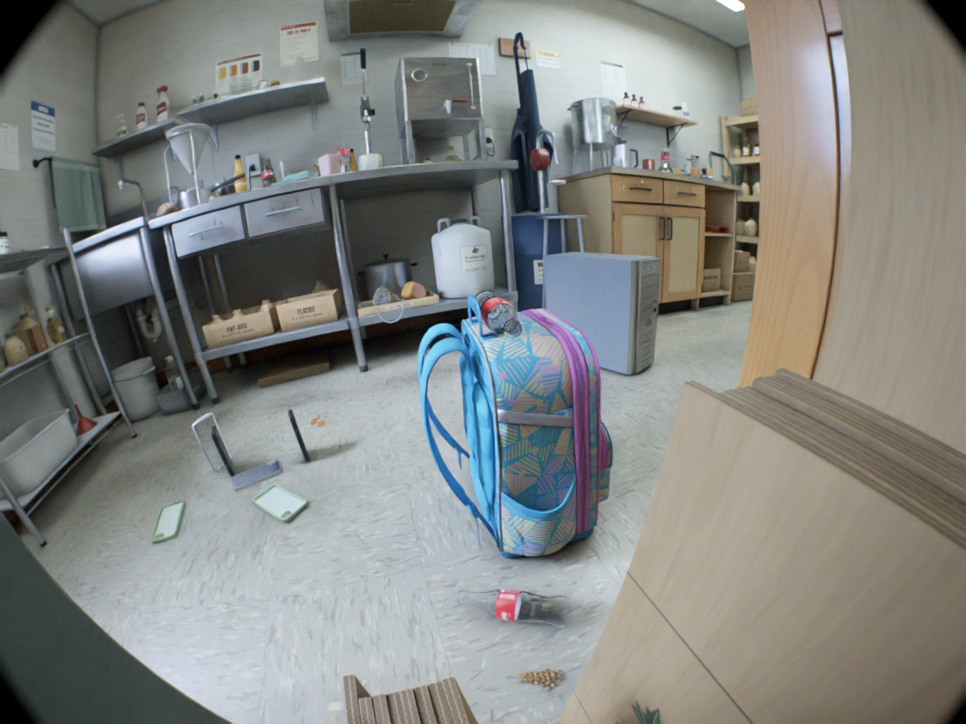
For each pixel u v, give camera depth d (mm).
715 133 2268
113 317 1311
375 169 1212
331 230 1751
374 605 518
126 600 434
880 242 125
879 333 136
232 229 1112
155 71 1012
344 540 659
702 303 2167
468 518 709
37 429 686
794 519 83
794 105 270
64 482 764
